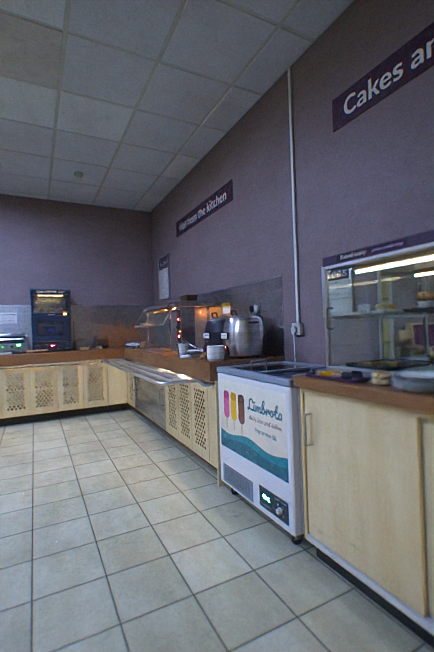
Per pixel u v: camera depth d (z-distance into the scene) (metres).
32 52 2.384
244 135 3.184
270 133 2.842
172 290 4.928
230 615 1.369
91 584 1.562
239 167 3.274
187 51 2.421
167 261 5.052
